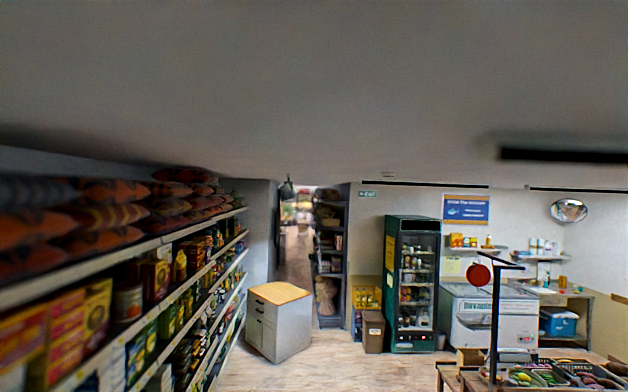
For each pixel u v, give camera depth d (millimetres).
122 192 1173
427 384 3240
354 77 358
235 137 821
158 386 1587
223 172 2839
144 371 1467
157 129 748
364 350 3831
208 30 265
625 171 1394
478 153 690
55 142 1095
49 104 553
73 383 983
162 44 295
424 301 4097
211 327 2720
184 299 2037
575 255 4410
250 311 3922
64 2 238
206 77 378
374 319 3774
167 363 1858
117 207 1205
